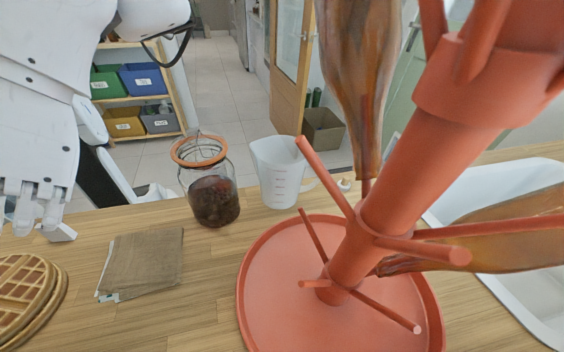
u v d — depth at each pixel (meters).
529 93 0.084
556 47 0.077
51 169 0.193
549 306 0.591
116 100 1.981
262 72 3.291
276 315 0.329
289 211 0.489
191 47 5.675
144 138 2.465
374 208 0.171
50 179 0.196
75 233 0.436
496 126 0.095
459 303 0.351
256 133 2.548
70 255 0.411
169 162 2.146
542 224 0.120
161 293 0.361
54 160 0.191
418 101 0.112
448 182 0.131
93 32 0.164
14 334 0.300
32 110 0.171
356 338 0.307
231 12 5.511
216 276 0.382
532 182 0.652
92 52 0.174
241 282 0.354
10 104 0.162
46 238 0.437
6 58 0.149
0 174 0.174
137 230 0.451
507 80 0.083
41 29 0.143
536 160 0.616
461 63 0.085
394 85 1.611
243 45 3.849
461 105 0.095
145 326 0.327
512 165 0.600
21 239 0.435
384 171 0.155
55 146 0.188
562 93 0.829
